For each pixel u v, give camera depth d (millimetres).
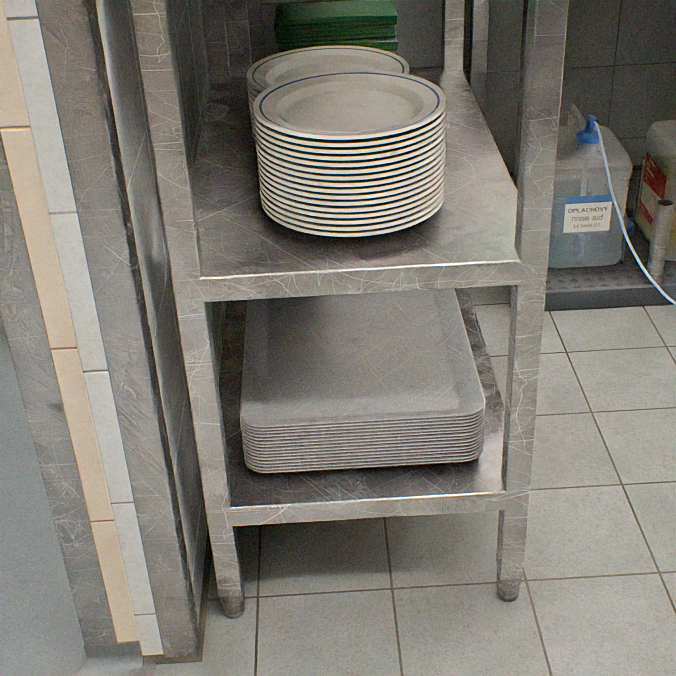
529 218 1173
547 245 1193
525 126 1124
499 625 1480
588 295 2184
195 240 1169
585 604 1507
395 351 1547
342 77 1348
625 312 2191
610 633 1460
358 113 1263
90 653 1435
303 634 1479
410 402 1436
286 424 1376
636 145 2784
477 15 2476
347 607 1519
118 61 1116
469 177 1407
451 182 1395
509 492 1396
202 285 1200
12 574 1604
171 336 1385
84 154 1039
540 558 1589
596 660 1421
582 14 2587
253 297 1212
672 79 2689
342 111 1271
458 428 1392
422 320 1619
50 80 999
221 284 1201
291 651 1454
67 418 1218
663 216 2106
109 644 1427
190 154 1712
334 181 1204
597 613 1492
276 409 1434
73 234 1089
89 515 1301
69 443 1236
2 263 1102
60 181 1056
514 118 2726
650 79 2686
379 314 1640
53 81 998
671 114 2741
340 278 1204
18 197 1064
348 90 1336
